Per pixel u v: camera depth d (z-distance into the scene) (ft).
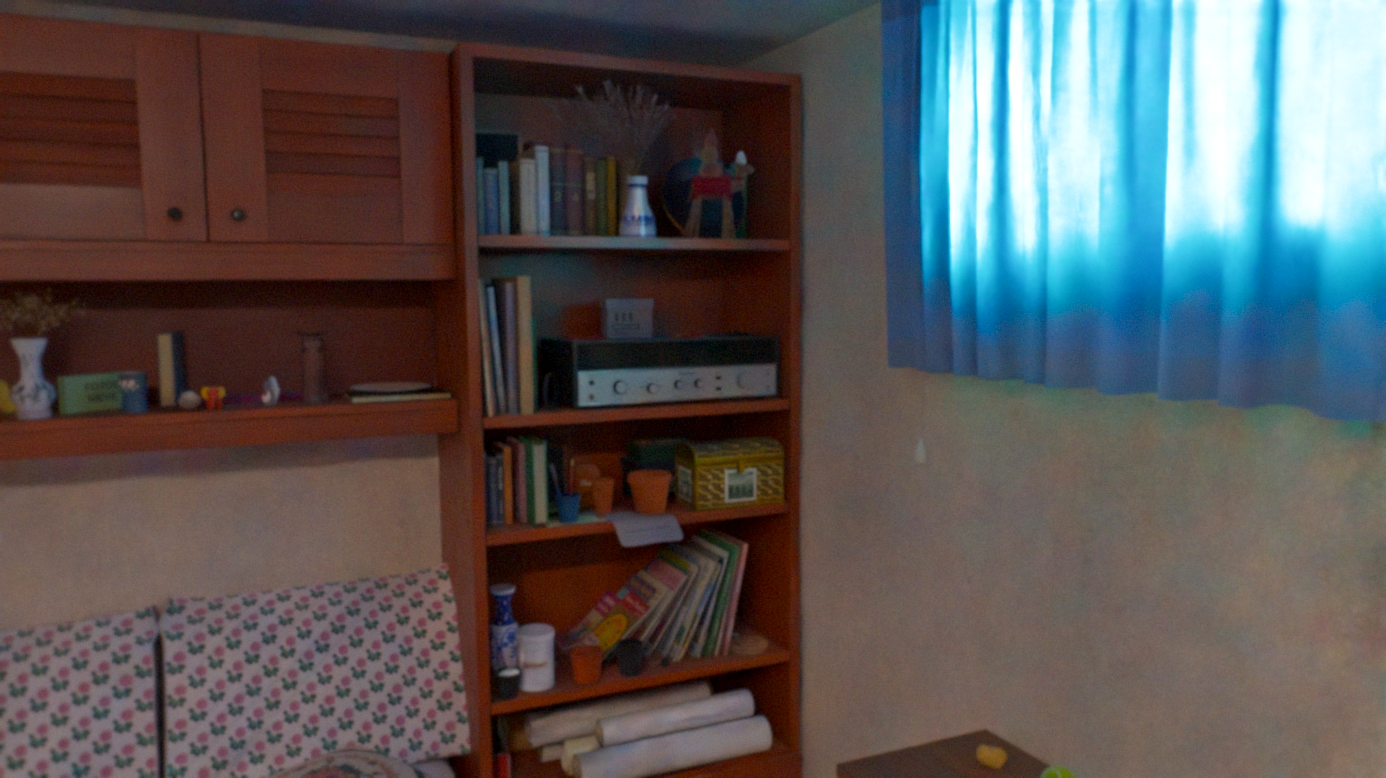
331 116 7.217
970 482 6.773
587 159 8.370
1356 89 4.010
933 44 6.419
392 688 7.915
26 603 7.552
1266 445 4.809
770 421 8.950
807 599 8.813
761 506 8.583
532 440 8.052
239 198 6.983
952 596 7.000
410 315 8.510
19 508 7.484
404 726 7.876
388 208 7.404
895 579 7.605
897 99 6.746
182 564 7.972
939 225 6.483
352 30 8.145
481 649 7.648
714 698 8.810
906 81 6.726
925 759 6.204
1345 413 4.131
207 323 7.871
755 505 8.546
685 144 9.419
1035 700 6.305
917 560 7.346
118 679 7.257
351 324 8.318
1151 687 5.488
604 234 8.493
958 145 6.210
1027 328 5.770
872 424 7.788
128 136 6.688
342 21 7.875
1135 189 5.113
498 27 8.086
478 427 7.500
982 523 6.682
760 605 9.285
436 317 8.508
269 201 7.067
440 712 8.037
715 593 8.652
